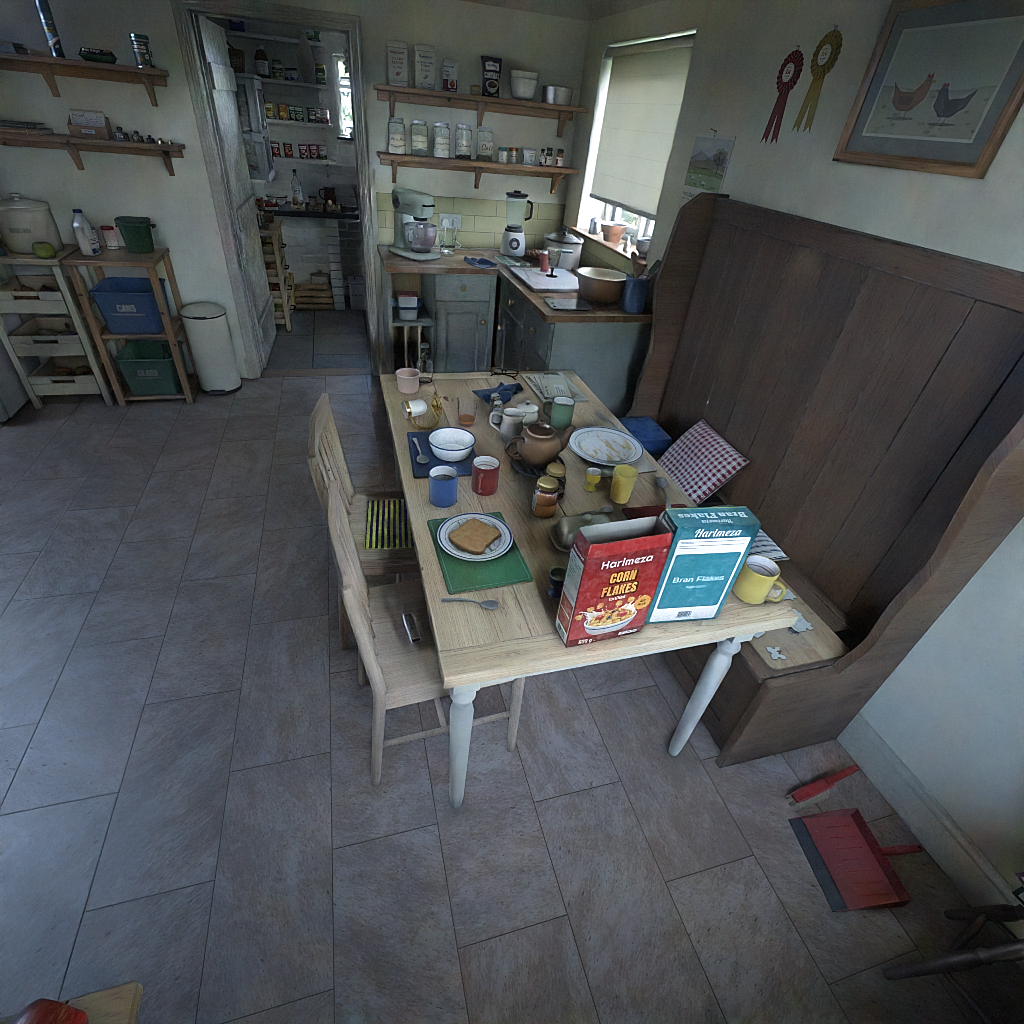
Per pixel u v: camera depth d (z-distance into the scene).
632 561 1.049
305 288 5.270
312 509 2.697
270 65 4.452
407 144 3.283
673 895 1.464
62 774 1.581
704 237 2.230
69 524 2.455
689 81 2.354
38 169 2.914
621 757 1.773
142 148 2.835
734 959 1.362
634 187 2.946
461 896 1.421
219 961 1.274
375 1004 1.236
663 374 2.587
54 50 2.587
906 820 1.670
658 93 2.666
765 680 1.526
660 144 2.685
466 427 1.934
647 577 1.096
